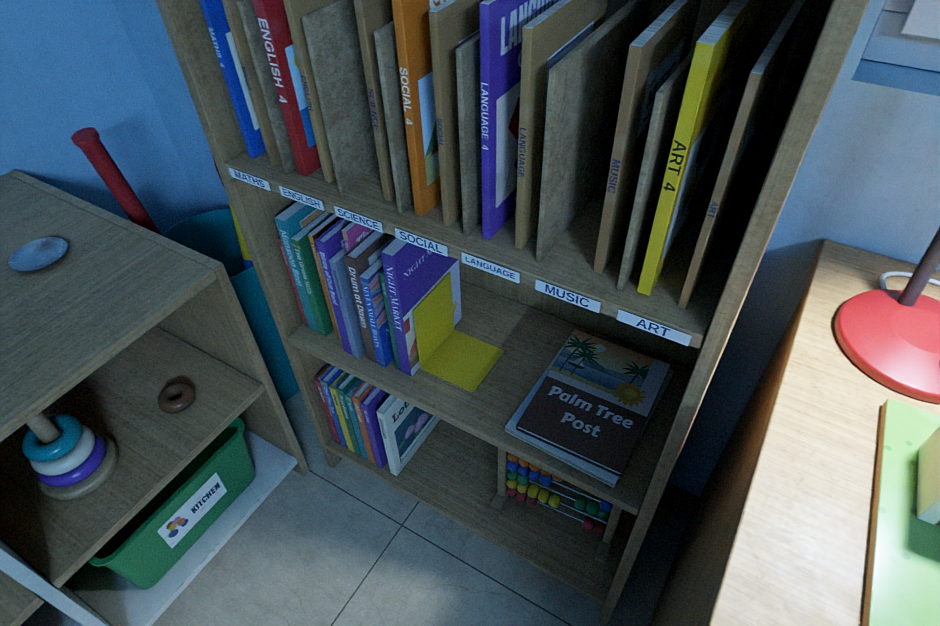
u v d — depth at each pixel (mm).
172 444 983
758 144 674
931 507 435
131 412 1031
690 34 563
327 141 701
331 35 612
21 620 805
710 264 609
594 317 984
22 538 875
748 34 529
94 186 1233
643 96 495
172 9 644
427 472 1196
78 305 830
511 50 535
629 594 1116
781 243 743
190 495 1049
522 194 584
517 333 1003
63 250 915
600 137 642
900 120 596
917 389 533
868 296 614
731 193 549
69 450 881
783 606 418
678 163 476
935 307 594
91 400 1052
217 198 1399
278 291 952
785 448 507
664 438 852
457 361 960
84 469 908
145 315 812
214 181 1357
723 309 509
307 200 723
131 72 1216
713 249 608
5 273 882
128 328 796
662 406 891
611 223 558
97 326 800
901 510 454
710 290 582
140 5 1101
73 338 785
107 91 1188
